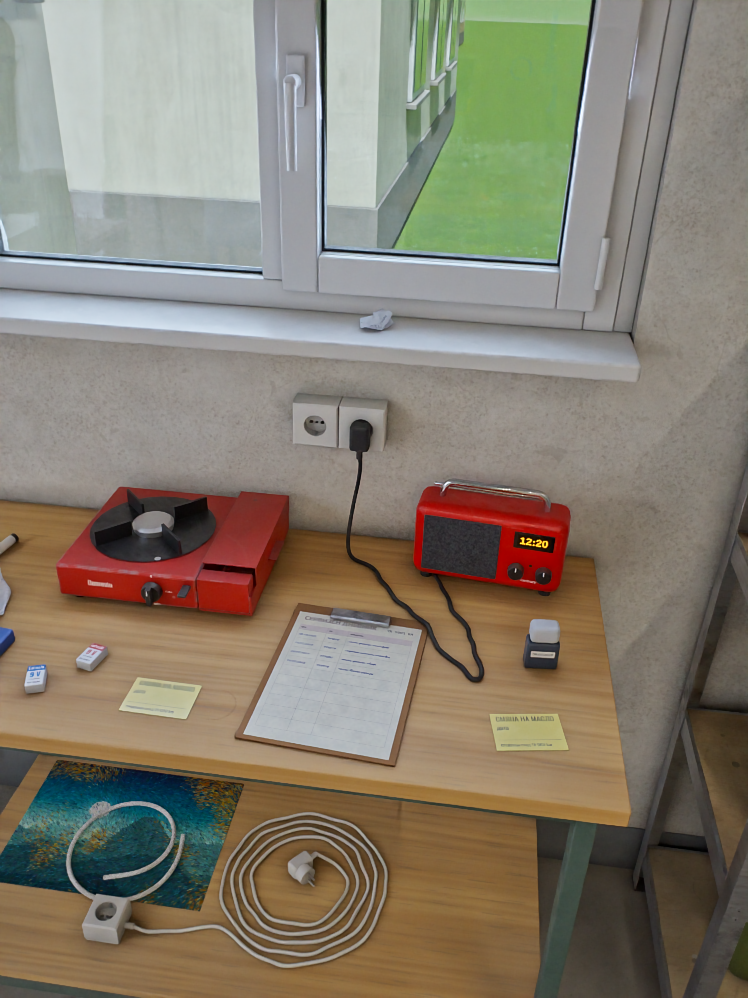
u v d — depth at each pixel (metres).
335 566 1.557
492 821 1.865
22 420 1.638
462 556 1.480
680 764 1.814
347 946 1.609
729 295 1.348
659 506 1.547
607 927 1.893
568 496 1.561
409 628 1.403
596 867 2.025
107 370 1.561
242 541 1.459
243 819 1.850
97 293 1.516
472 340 1.376
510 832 1.841
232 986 1.537
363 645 1.362
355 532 1.662
